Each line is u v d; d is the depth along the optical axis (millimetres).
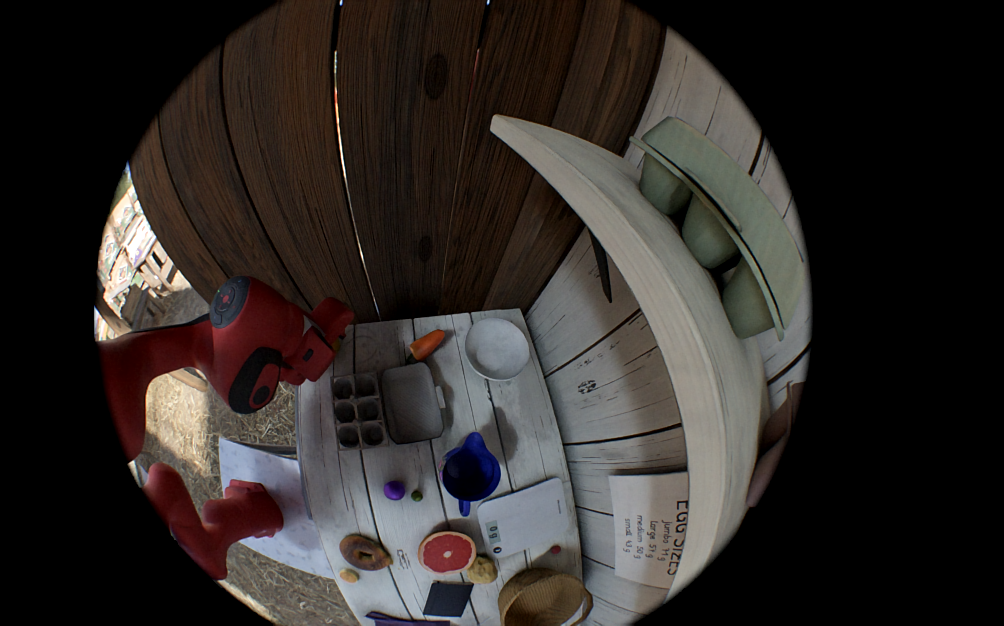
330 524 274
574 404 436
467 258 550
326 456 360
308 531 295
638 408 262
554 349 513
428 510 334
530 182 381
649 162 86
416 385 467
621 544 167
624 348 302
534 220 386
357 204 358
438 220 434
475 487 341
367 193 345
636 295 74
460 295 686
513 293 542
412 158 308
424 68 176
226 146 152
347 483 338
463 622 134
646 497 172
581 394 414
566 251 436
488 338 543
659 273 61
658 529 113
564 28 94
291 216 331
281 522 278
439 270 569
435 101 228
